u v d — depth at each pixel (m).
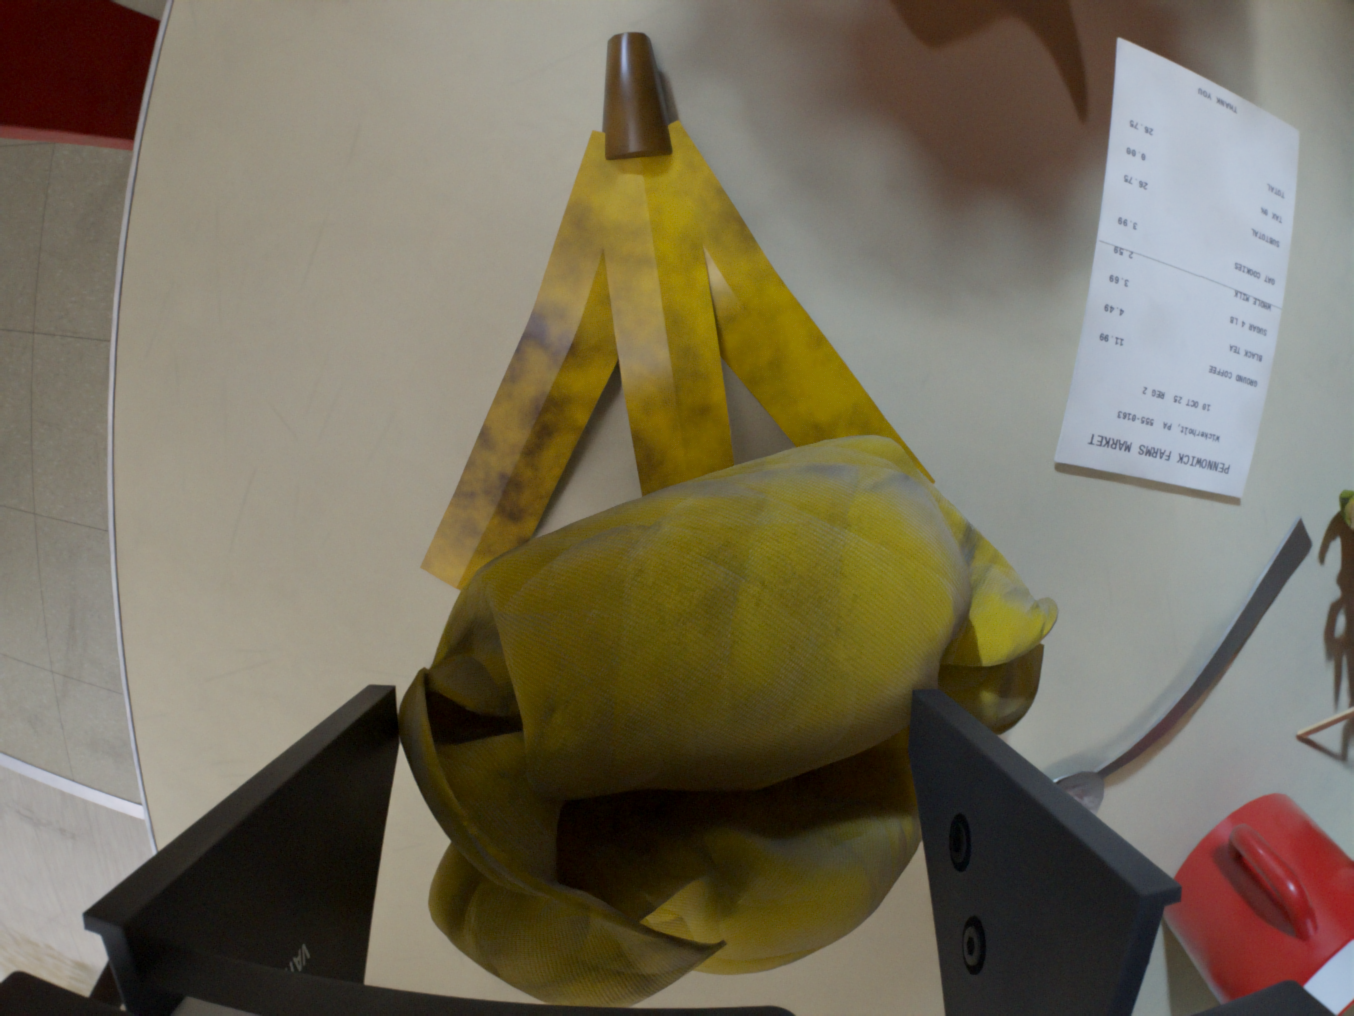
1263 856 0.218
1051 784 0.084
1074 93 0.195
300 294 0.200
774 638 0.120
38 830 1.302
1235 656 0.253
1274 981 0.201
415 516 0.219
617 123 0.179
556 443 0.200
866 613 0.122
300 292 0.199
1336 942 0.188
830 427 0.205
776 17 0.187
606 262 0.185
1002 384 0.218
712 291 0.188
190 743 0.236
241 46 0.178
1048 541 0.233
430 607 0.227
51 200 0.970
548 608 0.119
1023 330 0.214
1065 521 0.232
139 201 0.187
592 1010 0.055
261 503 0.215
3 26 0.297
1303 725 0.269
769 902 0.145
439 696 0.138
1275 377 0.223
